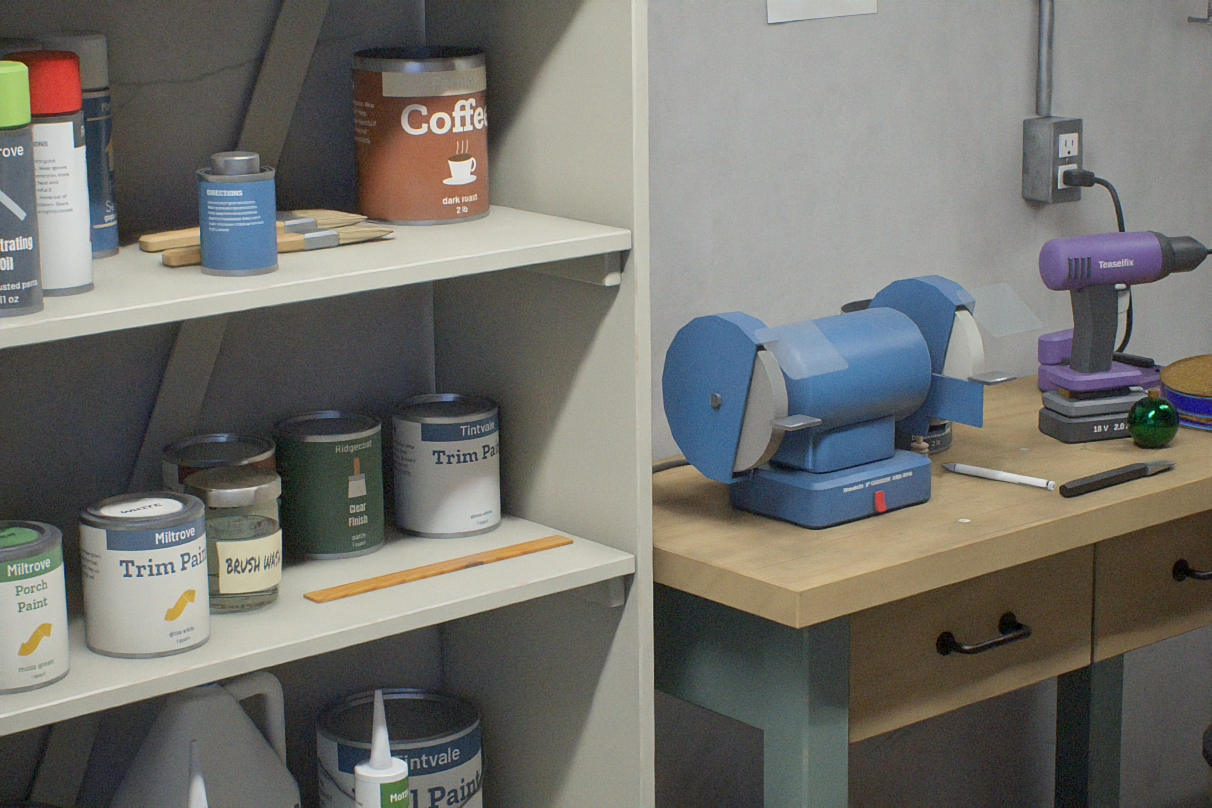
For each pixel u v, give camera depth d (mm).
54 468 2563
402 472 2680
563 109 2590
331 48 2687
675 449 3084
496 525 2706
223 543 2414
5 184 2140
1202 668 3820
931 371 2890
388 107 2555
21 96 2140
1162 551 3000
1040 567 2866
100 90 2404
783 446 2709
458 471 2660
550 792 2785
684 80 2998
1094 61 3445
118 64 2535
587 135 2568
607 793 2710
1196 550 3041
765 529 2764
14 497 2541
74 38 2375
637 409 2577
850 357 2762
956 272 3343
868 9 3164
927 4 3229
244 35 2619
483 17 2664
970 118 3312
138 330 2597
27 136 2150
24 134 2147
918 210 3279
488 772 2866
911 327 2833
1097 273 3067
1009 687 2867
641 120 2518
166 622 2320
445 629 2885
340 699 2776
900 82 3221
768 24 3066
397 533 2695
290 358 2718
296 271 2348
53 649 2255
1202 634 3806
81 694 2234
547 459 2698
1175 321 3645
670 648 2820
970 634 2810
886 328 2815
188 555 2323
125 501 2370
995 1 3305
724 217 3072
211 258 2329
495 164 2687
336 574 2559
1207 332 3695
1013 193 3387
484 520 2687
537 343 2680
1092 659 2958
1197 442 3095
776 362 2683
